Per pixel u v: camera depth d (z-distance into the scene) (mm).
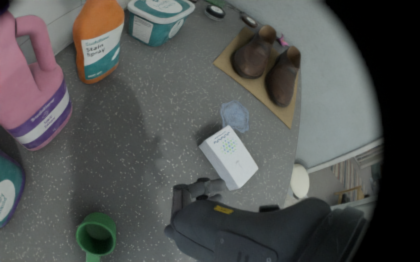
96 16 207
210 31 496
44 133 249
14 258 201
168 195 309
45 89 193
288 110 466
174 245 284
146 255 268
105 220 234
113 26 243
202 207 122
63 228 248
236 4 630
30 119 199
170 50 420
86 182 282
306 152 1092
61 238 242
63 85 231
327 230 55
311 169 1156
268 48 437
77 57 278
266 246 79
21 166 249
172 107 366
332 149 915
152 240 279
